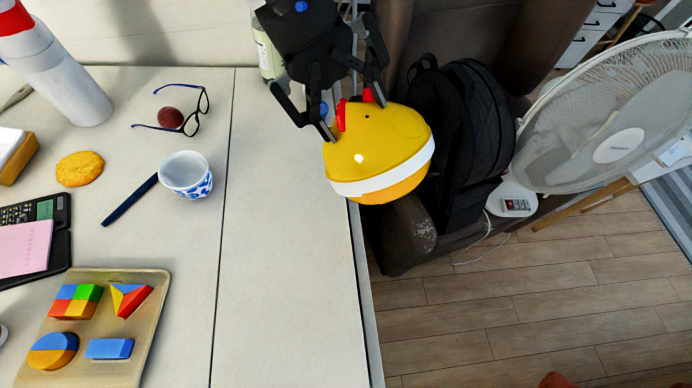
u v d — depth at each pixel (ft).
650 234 5.192
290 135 2.264
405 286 4.264
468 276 4.444
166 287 1.638
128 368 1.421
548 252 4.791
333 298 1.742
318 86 1.028
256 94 2.420
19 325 1.506
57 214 1.757
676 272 4.893
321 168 2.157
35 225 1.693
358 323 1.694
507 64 3.431
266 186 2.036
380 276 4.290
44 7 2.057
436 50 3.045
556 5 2.802
